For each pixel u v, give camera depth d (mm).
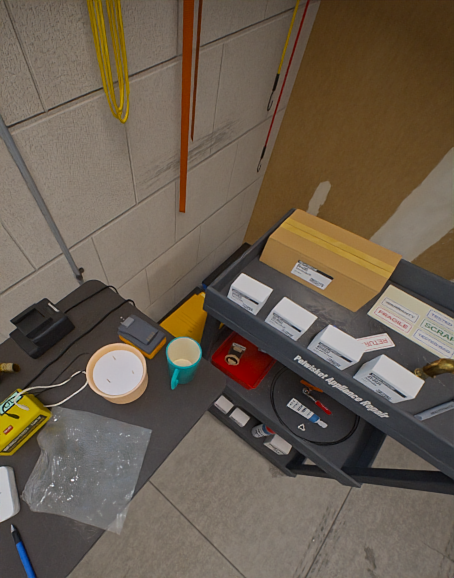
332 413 729
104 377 416
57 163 405
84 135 410
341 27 637
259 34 550
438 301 471
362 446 689
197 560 962
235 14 477
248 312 412
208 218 894
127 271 729
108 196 518
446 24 544
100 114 408
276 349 427
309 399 748
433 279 452
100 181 483
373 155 765
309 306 474
